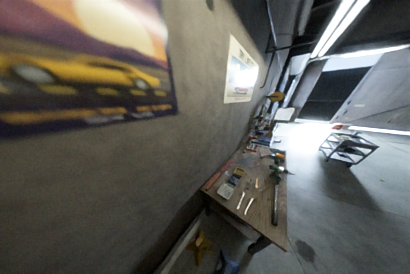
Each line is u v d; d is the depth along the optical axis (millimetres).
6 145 182
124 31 245
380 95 4275
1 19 147
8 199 202
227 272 757
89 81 230
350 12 582
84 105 236
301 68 3918
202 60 469
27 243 241
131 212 449
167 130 450
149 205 524
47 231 261
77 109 230
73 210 288
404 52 3634
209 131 756
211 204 1171
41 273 280
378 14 3516
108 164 316
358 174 2005
